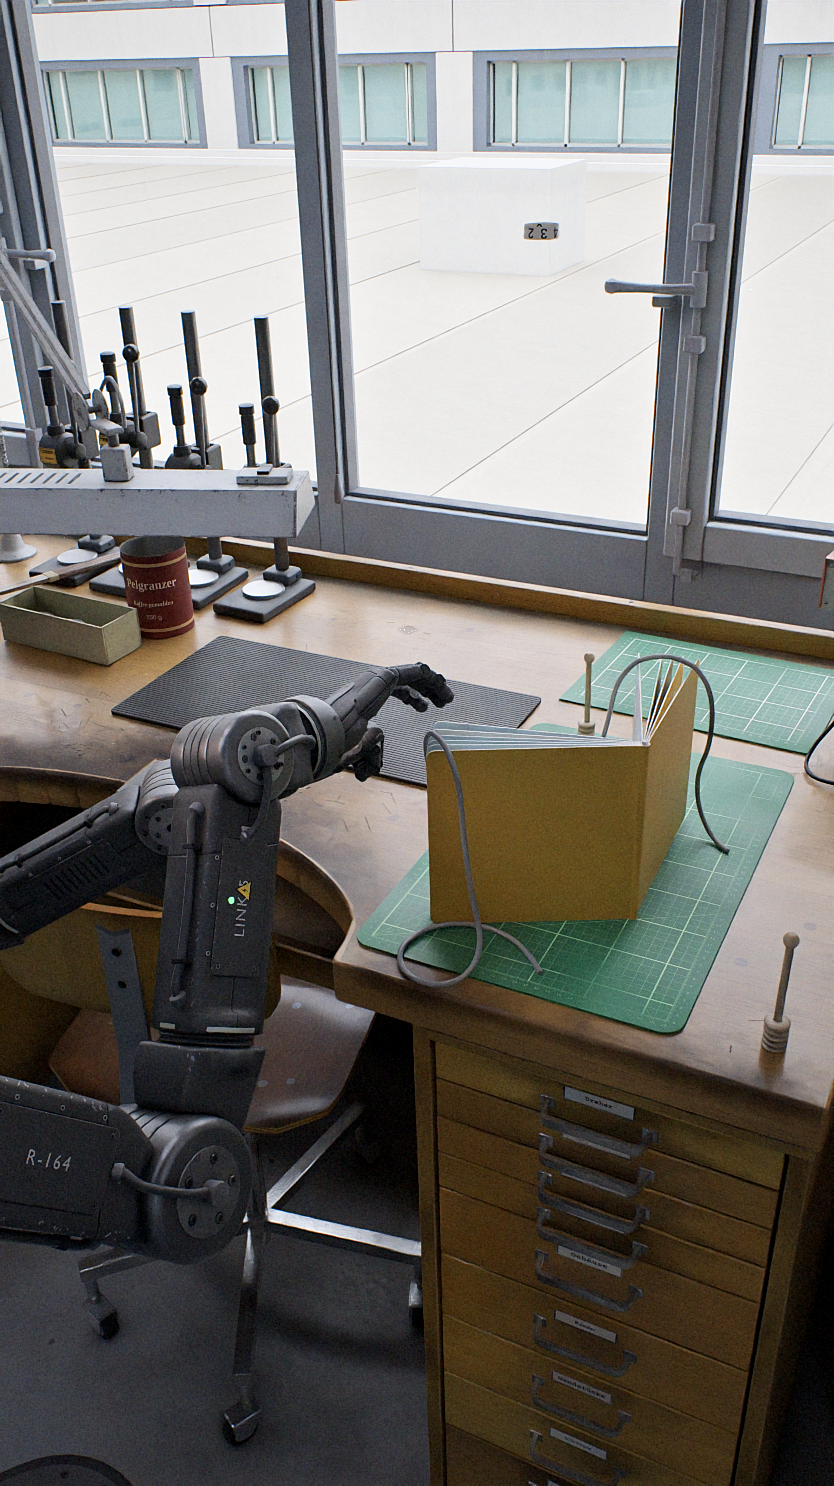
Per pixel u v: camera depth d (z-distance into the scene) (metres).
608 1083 1.022
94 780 1.388
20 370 2.235
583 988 1.059
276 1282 1.963
